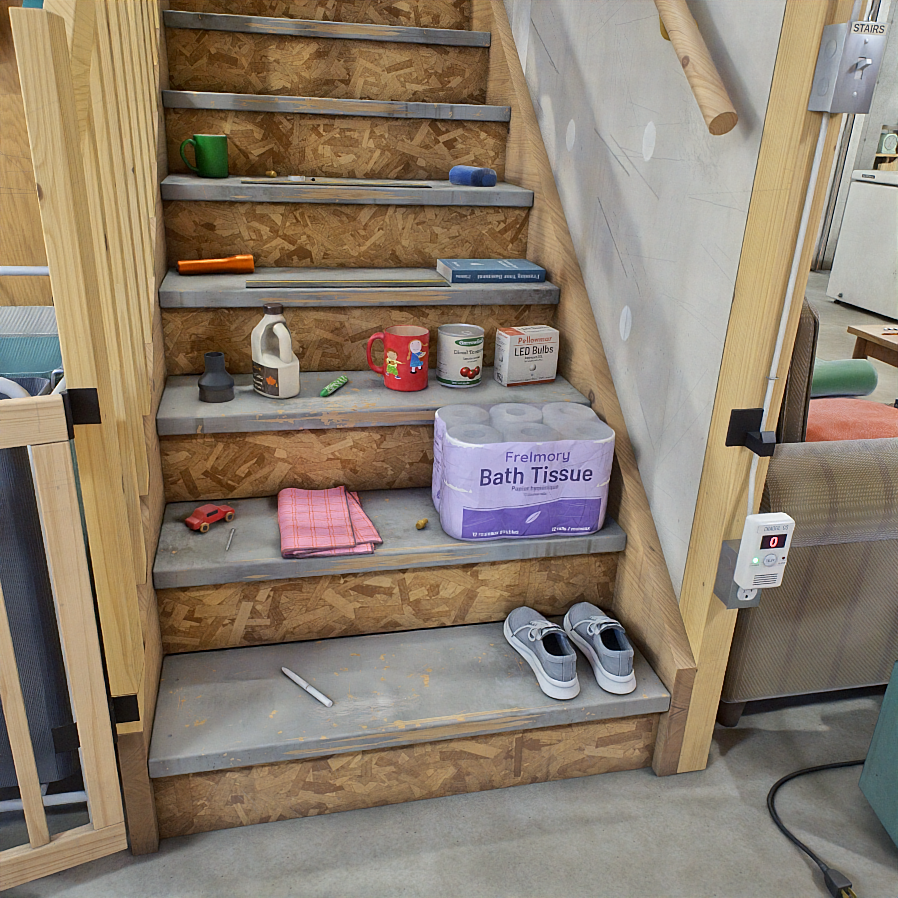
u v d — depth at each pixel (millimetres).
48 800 1289
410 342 1703
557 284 1902
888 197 5070
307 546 1467
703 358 1364
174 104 1994
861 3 1028
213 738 1306
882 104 6401
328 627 1554
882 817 1418
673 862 1353
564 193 1934
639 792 1488
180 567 1417
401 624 1589
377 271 1981
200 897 1260
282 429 1610
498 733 1429
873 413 1846
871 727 1676
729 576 1325
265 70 2248
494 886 1297
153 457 1497
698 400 1386
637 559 1559
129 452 1255
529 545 1552
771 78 1155
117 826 1224
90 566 1458
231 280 1812
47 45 878
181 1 2351
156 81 1926
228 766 1295
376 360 1877
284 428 1609
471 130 2195
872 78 1039
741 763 1566
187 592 1460
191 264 1834
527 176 2072
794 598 1493
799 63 1096
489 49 2341
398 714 1374
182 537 1513
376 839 1370
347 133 2129
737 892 1306
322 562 1468
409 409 1653
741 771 1547
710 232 1325
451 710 1388
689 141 1376
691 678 1444
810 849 1390
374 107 2095
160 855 1326
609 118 1675
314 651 1522
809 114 1092
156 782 1308
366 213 1982
